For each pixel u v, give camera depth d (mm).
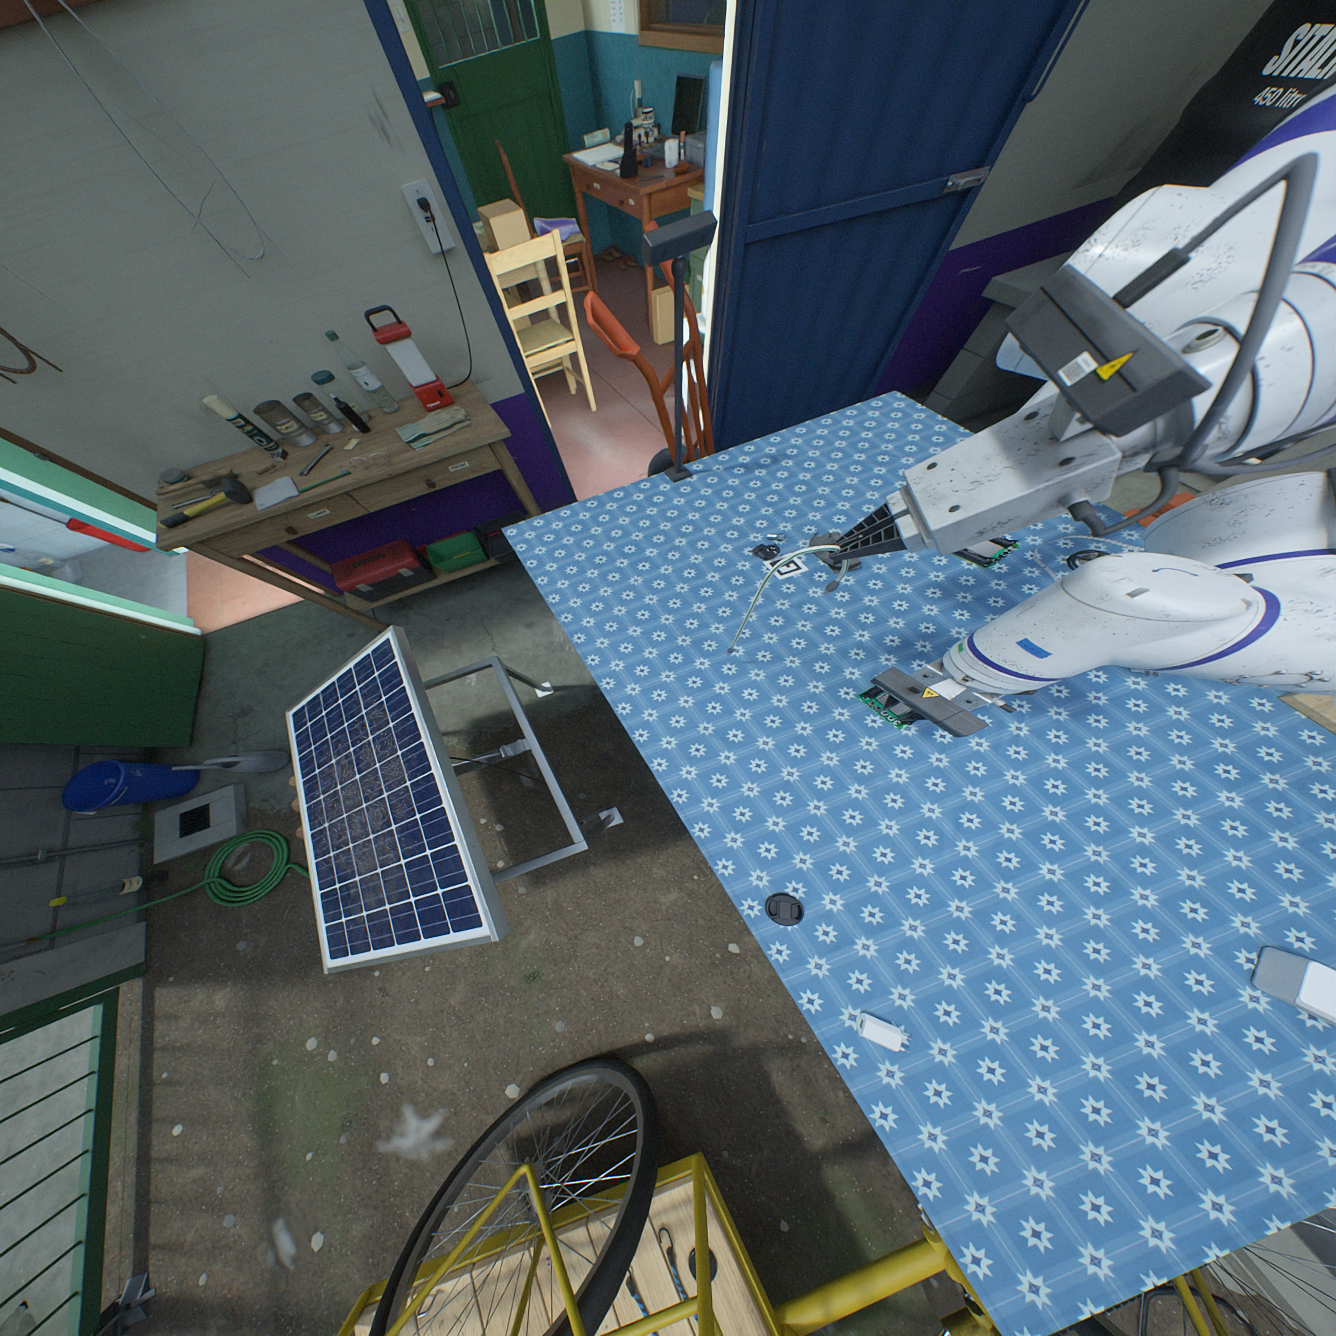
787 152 995
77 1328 939
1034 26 874
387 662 893
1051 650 302
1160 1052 443
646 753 663
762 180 1035
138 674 1649
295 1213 1047
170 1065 1227
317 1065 1180
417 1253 744
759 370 1560
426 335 1126
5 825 1272
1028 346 181
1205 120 971
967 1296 689
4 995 1098
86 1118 1116
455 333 1145
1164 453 188
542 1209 696
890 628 706
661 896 1258
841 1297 698
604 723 1537
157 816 1557
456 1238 991
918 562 758
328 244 903
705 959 1173
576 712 1571
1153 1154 412
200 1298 1001
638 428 2304
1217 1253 381
